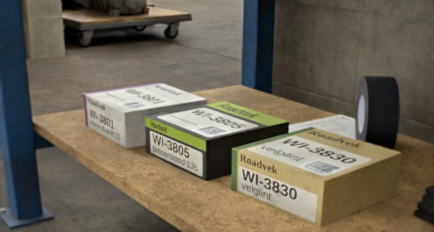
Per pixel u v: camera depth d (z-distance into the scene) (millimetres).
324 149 805
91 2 3210
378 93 910
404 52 1153
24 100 1095
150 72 2458
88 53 2848
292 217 751
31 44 2667
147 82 2291
